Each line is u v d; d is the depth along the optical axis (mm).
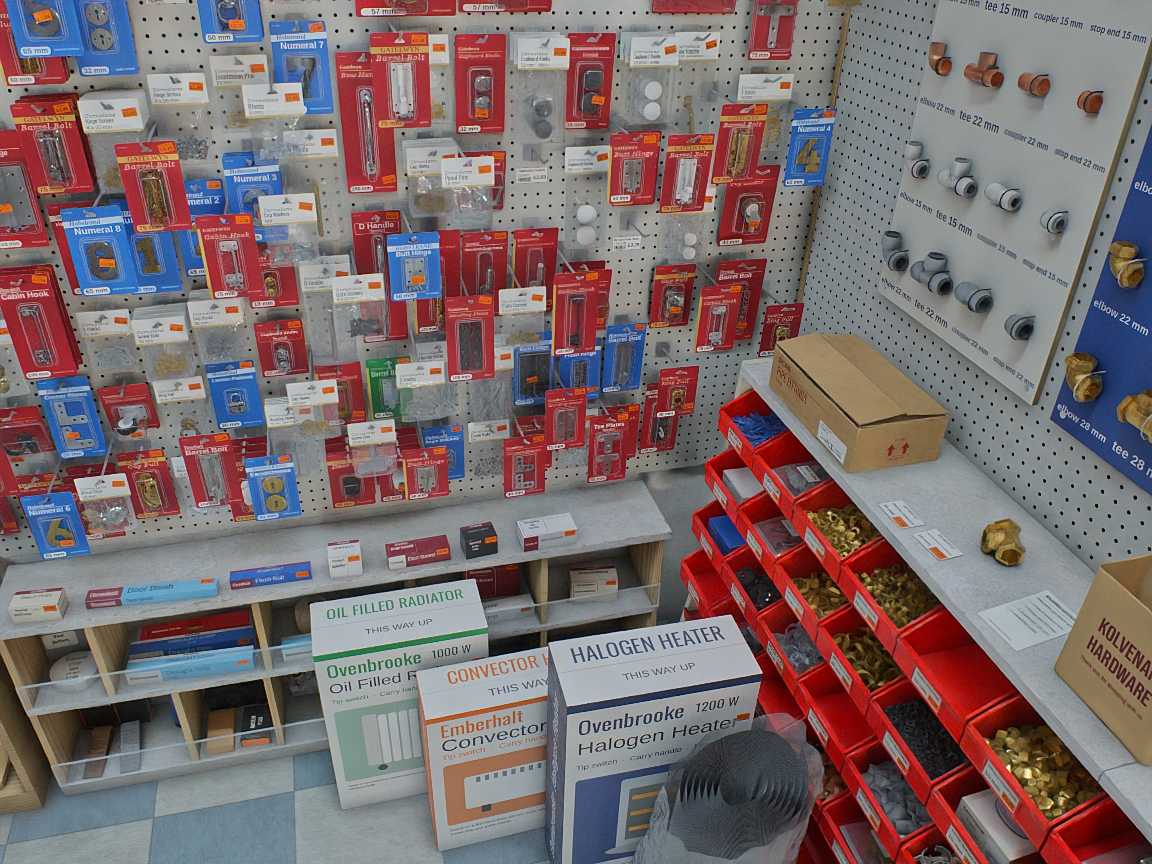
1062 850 1008
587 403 2025
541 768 1834
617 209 1799
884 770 1425
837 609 1494
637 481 2176
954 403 1544
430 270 1588
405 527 1997
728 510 1810
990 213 1384
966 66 1360
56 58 1326
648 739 1582
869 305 1758
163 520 1888
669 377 1914
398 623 1786
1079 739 1023
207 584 1788
